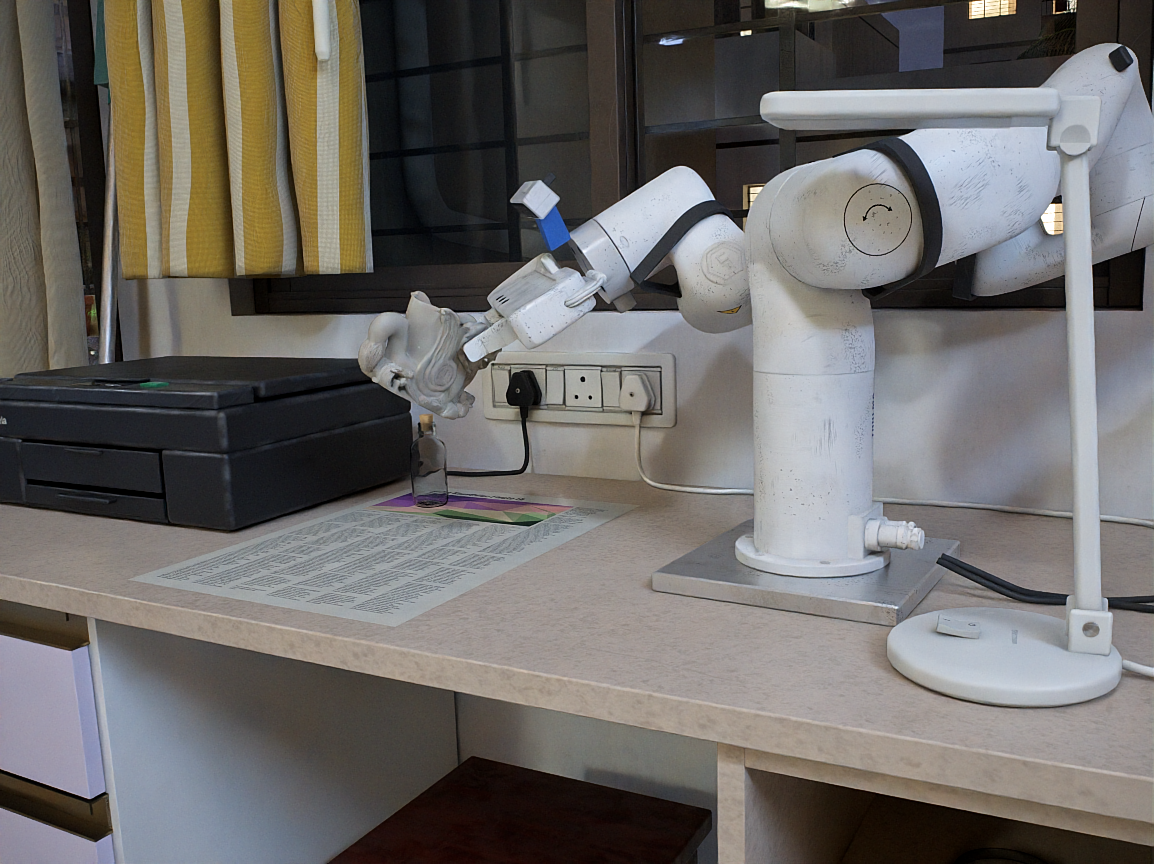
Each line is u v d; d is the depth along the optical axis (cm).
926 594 81.0
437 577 89.6
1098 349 102.1
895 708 60.8
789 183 76.8
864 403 81.3
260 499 108.6
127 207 135.5
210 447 104.8
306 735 119.5
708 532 101.7
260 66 123.5
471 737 147.1
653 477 127.2
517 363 132.7
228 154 127.5
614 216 95.7
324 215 124.6
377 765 131.2
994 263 94.9
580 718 137.9
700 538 99.6
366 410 122.9
